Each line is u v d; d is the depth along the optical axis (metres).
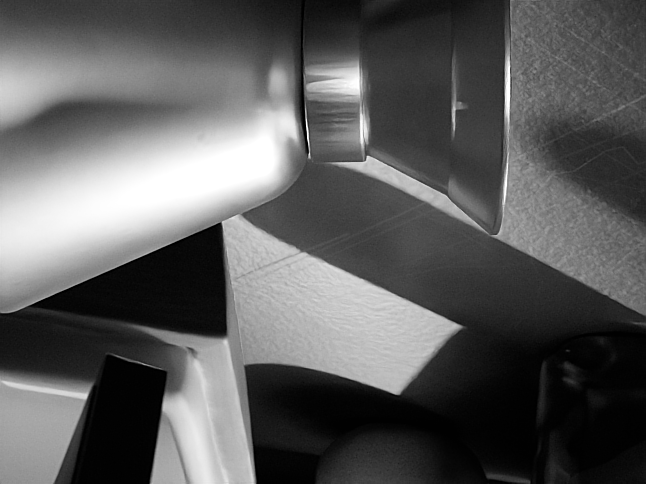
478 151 0.129
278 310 0.280
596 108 0.183
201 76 0.128
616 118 0.184
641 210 0.208
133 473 0.064
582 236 0.221
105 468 0.063
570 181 0.204
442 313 0.265
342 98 0.135
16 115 0.122
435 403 0.321
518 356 0.280
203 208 0.139
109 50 0.125
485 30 0.125
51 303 0.206
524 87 0.181
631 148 0.191
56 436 0.301
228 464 0.278
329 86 0.134
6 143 0.123
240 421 0.244
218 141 0.131
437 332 0.275
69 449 0.073
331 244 0.243
